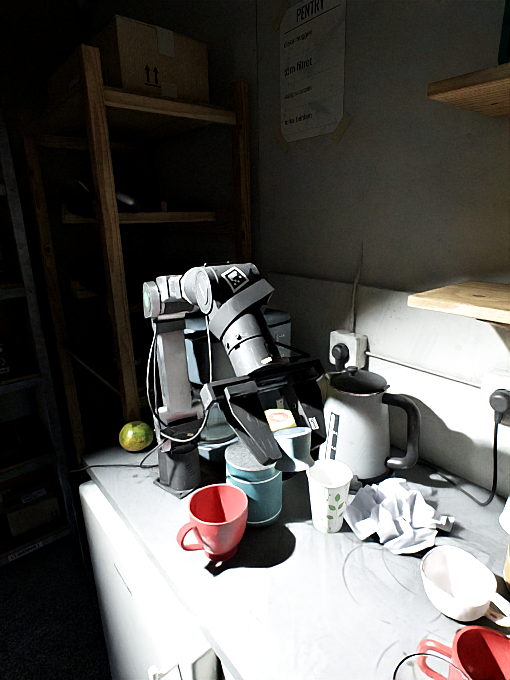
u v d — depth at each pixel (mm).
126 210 1144
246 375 444
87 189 1244
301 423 453
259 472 704
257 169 1192
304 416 445
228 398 420
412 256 874
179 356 793
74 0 1806
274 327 938
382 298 936
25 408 2047
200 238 1503
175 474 831
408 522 734
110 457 968
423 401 908
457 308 596
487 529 729
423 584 624
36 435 1851
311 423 441
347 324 1031
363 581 631
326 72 941
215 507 724
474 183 750
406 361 921
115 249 993
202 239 1494
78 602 1595
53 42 1790
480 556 673
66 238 1996
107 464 941
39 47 1762
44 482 1938
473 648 475
